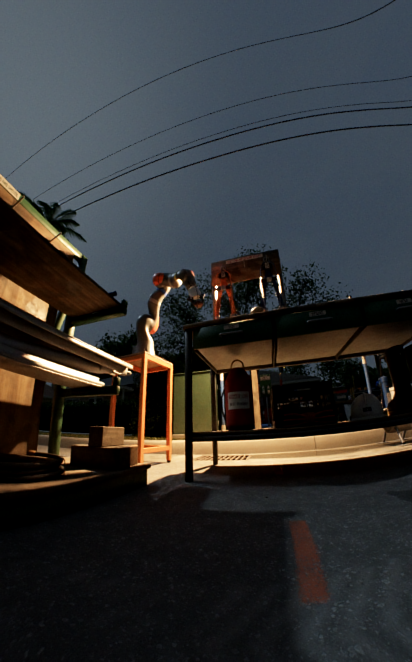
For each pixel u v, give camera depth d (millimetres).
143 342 2129
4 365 744
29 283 970
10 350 718
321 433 1093
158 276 2164
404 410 1169
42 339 863
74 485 676
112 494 874
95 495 782
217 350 1493
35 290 1025
